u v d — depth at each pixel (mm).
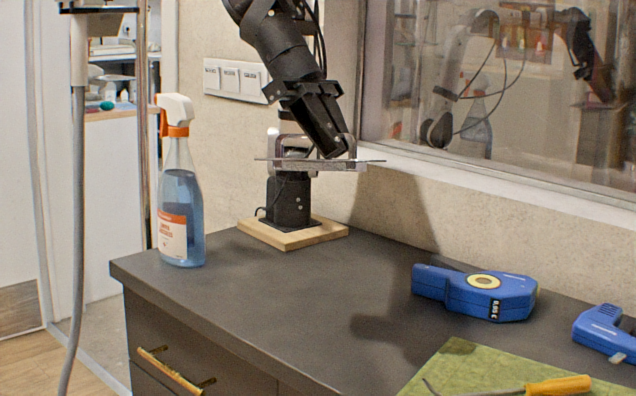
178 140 1651
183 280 993
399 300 955
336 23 1269
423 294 965
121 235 2940
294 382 765
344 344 822
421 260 1114
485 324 885
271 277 1020
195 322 895
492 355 792
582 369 763
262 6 746
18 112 2327
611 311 866
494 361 778
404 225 1194
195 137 1601
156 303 963
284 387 817
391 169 1192
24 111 2344
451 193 1109
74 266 1311
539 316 910
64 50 2457
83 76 1190
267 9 744
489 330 867
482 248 1084
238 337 830
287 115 1131
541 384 694
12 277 2448
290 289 980
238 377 885
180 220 1011
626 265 907
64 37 2444
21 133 2355
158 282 980
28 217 2449
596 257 940
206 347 928
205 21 1496
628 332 816
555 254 989
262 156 1436
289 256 1110
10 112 2304
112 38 7152
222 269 1042
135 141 2891
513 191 1073
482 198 1068
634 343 773
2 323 2449
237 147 1492
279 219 1197
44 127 2467
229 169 1527
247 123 1452
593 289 952
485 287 898
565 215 967
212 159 1567
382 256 1126
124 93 6870
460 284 908
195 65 1551
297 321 879
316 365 769
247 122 1452
